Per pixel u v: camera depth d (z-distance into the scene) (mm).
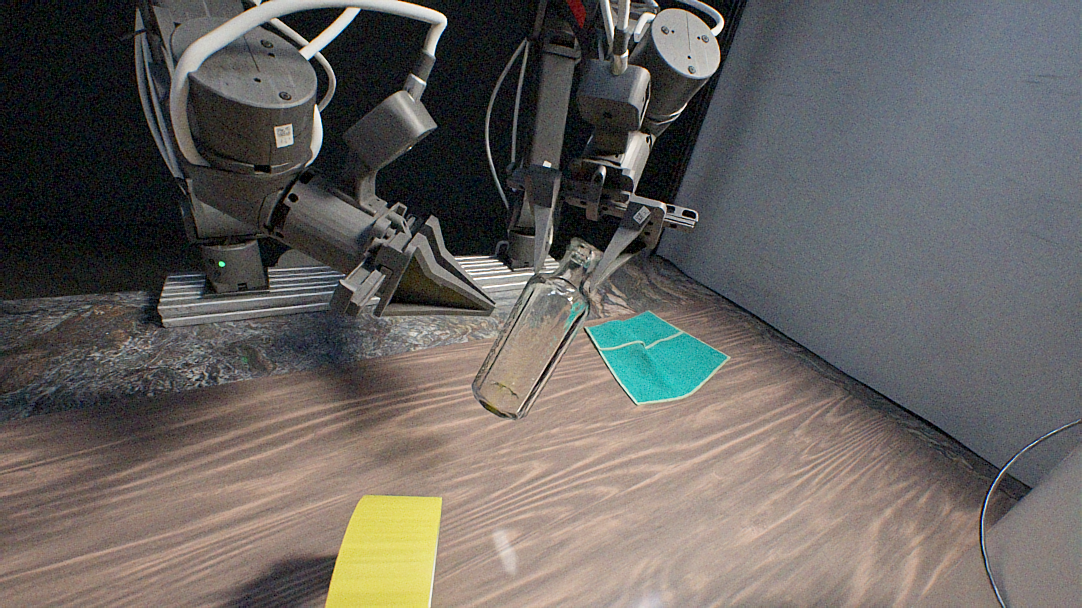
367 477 383
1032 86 500
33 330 467
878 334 656
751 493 446
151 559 300
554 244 2984
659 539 382
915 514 462
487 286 712
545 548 356
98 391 414
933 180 582
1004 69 516
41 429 369
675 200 965
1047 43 487
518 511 380
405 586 217
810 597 362
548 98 613
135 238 2057
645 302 794
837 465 506
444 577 323
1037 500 251
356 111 2399
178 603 282
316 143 276
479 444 437
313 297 572
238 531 325
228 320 534
